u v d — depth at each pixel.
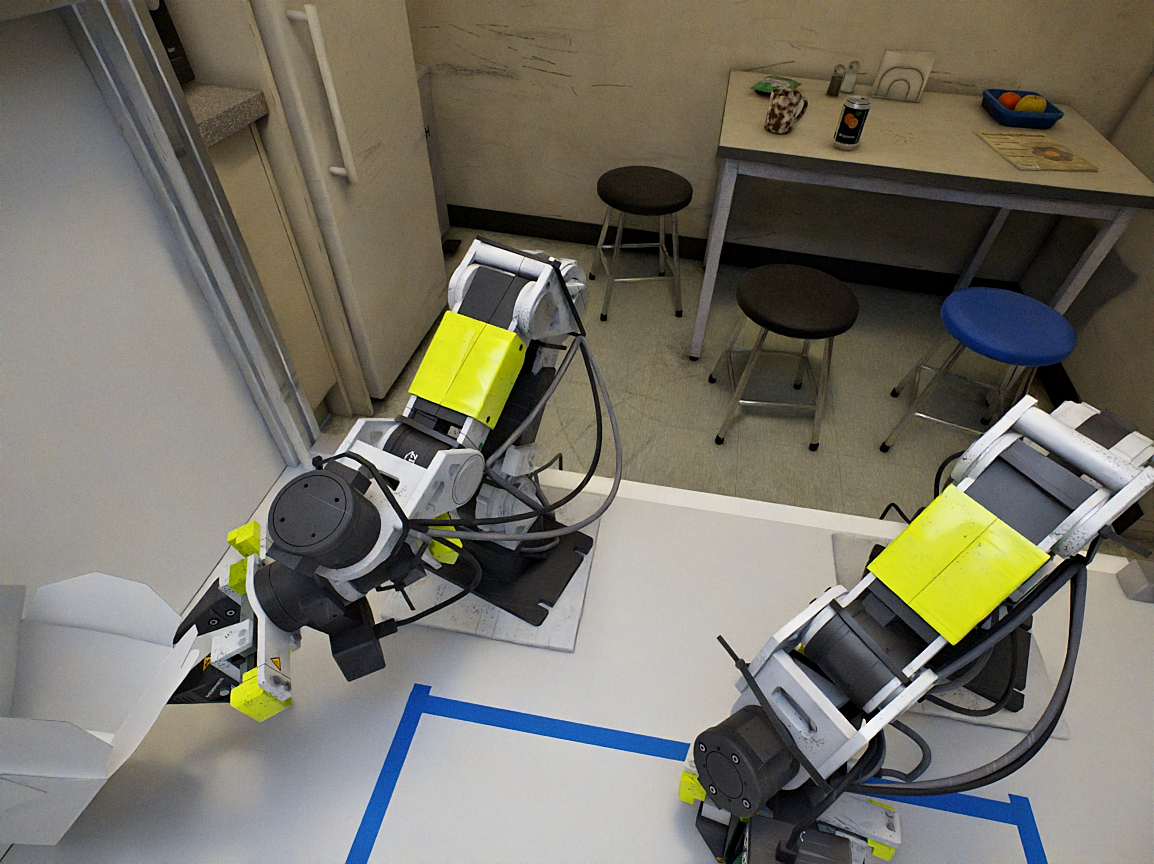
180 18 1.164
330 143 1.396
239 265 0.617
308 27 1.260
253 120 1.218
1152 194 1.512
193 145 0.533
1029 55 1.942
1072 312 2.077
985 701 0.627
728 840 0.538
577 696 0.620
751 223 2.490
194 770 0.557
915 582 0.386
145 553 0.599
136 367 0.556
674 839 0.537
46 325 0.472
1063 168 1.597
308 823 0.532
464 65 2.270
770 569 0.737
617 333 2.246
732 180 1.691
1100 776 0.592
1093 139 1.774
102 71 0.475
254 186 1.306
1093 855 0.546
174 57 1.157
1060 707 0.390
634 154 2.383
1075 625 0.391
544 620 0.667
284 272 1.451
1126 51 1.896
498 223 2.698
